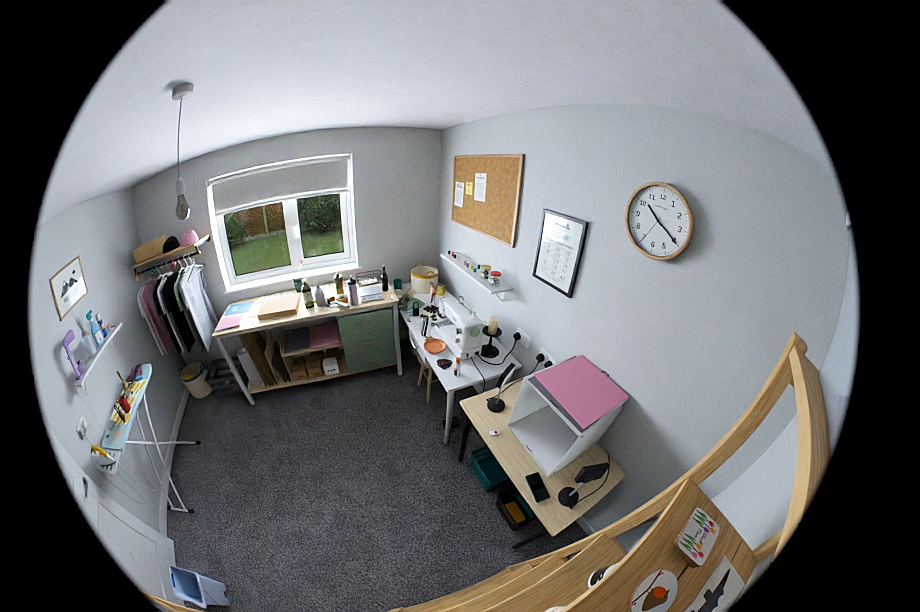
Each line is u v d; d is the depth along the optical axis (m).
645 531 0.652
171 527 0.602
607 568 0.283
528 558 1.063
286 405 2.086
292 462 1.592
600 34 0.273
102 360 0.610
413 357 2.851
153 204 1.167
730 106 0.215
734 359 0.484
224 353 1.661
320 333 2.255
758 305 0.384
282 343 2.074
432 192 2.418
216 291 1.898
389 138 1.986
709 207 0.506
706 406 0.586
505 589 0.482
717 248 0.517
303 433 1.857
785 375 0.104
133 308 1.124
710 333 0.585
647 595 0.091
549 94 0.828
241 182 1.640
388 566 1.021
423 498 1.496
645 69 0.337
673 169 0.592
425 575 0.986
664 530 0.181
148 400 1.122
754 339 0.403
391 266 2.630
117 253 0.861
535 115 1.120
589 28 0.266
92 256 0.516
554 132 1.054
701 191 0.516
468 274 1.854
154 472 0.821
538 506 0.863
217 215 1.647
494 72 0.691
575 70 0.525
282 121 1.171
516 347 1.769
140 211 1.092
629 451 0.943
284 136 1.586
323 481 1.510
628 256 0.893
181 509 0.799
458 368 1.561
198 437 1.487
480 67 0.658
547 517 0.809
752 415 0.153
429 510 1.415
